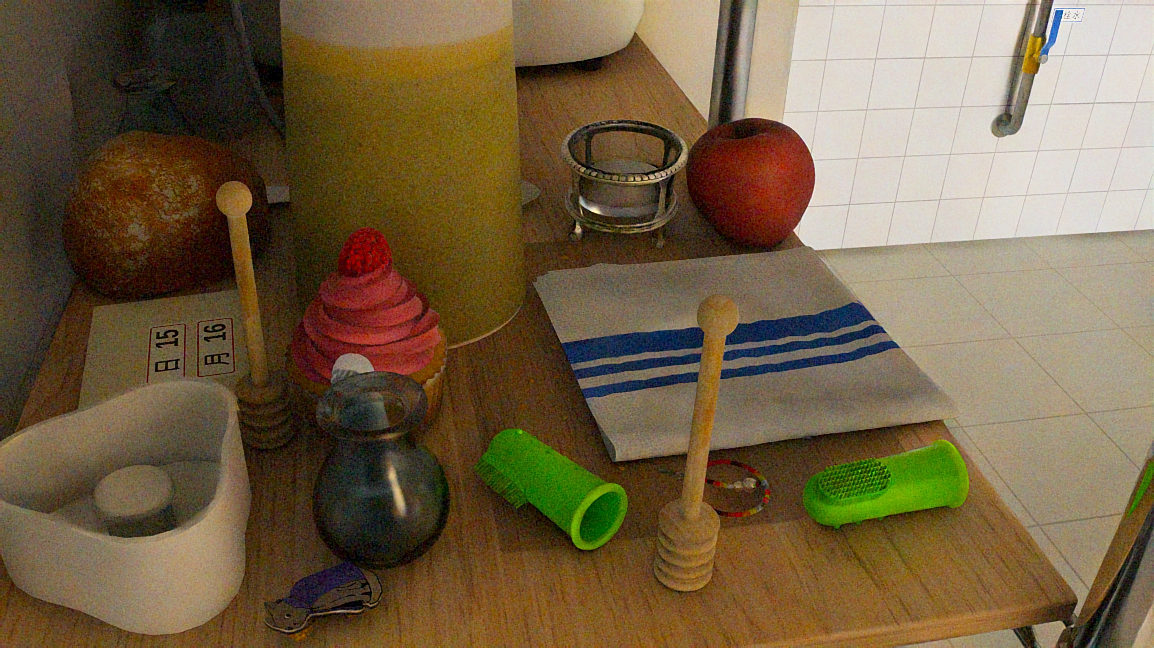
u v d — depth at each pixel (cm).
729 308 29.9
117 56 72.8
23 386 49.3
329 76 40.8
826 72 192.2
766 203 53.0
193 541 31.7
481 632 33.5
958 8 190.2
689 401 43.4
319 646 32.8
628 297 50.3
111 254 48.1
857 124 199.3
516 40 74.8
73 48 61.8
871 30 189.4
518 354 47.0
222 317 48.6
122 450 37.8
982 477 40.7
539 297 51.3
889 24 189.4
